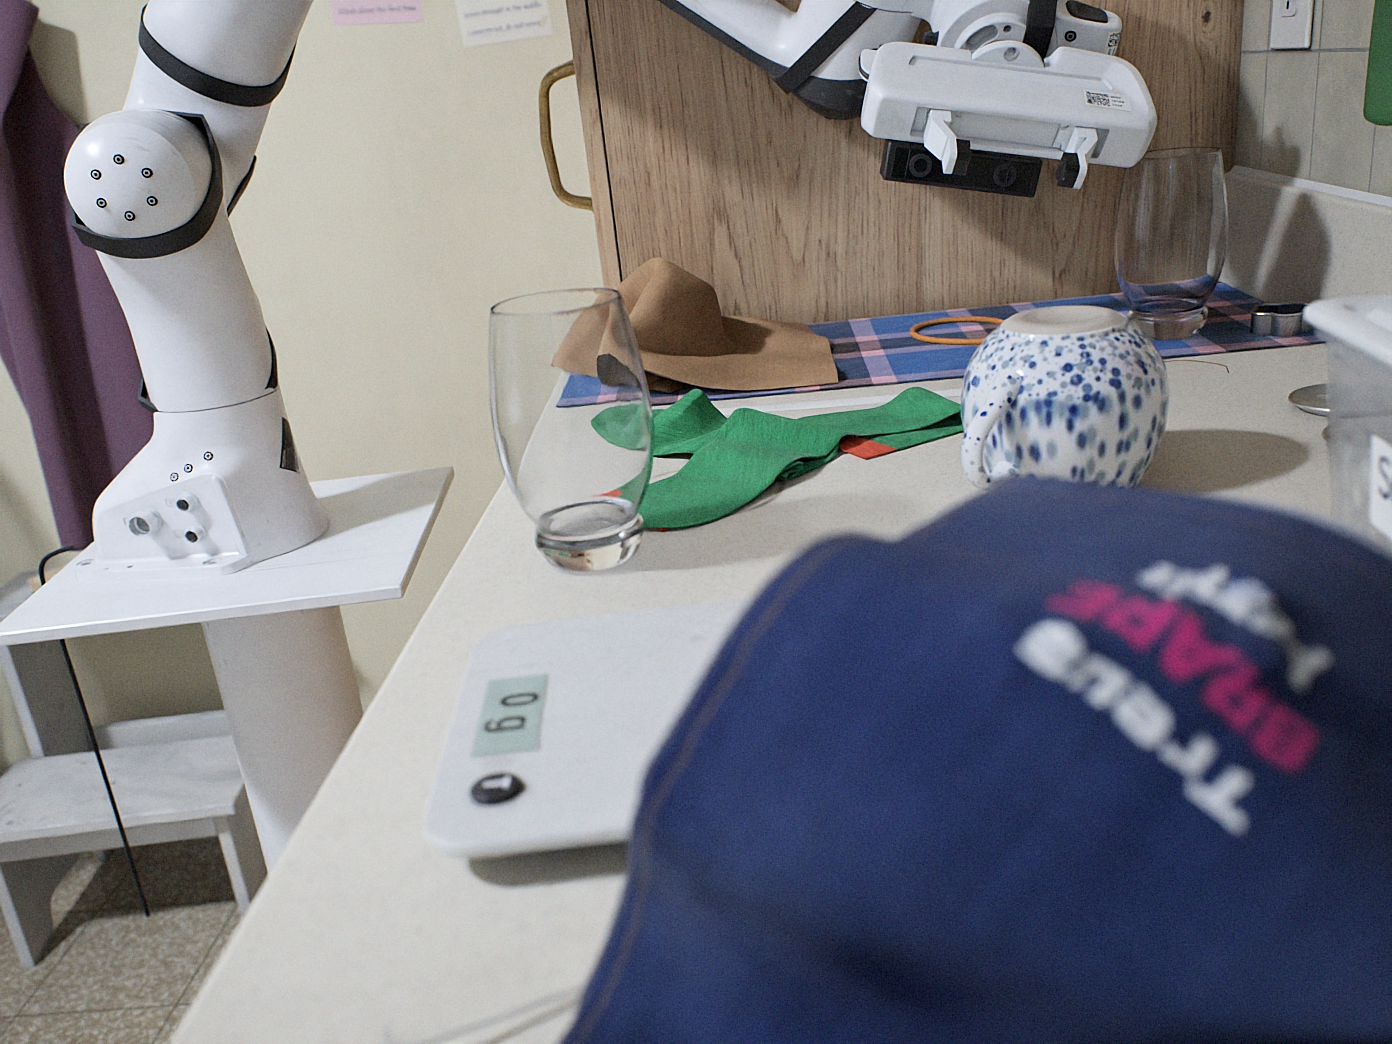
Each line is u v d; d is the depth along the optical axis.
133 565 1.117
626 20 1.118
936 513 0.677
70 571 1.147
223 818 1.786
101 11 1.752
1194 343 0.959
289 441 1.147
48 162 1.784
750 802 0.271
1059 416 0.639
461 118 1.784
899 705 0.255
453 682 0.544
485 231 1.839
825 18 0.971
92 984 1.805
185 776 1.835
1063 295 1.191
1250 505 0.295
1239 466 0.697
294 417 1.954
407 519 1.188
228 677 1.174
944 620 0.256
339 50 1.758
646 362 0.961
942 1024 0.277
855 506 0.701
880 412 0.860
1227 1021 0.231
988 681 0.247
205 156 1.006
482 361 1.910
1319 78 0.955
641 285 1.080
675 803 0.280
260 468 1.114
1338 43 0.921
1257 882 0.227
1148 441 0.655
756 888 0.273
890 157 0.985
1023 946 0.247
